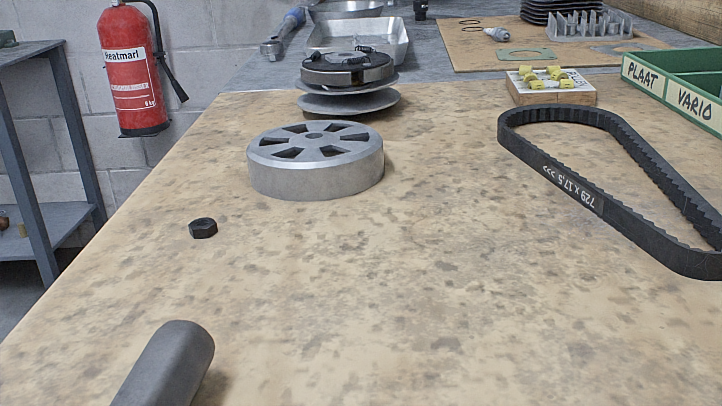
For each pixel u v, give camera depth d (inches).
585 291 12.98
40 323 13.03
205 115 26.80
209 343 10.62
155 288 14.05
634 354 11.09
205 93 83.37
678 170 18.50
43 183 89.63
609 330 11.75
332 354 11.56
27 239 78.83
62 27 79.99
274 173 17.87
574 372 10.75
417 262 14.45
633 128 22.16
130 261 15.27
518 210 16.65
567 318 12.17
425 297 13.11
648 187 17.52
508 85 27.57
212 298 13.54
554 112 23.04
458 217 16.47
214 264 14.90
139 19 74.31
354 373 11.04
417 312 12.63
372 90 23.93
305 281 13.96
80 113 84.02
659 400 10.04
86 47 81.03
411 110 25.75
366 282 13.78
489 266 14.11
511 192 17.73
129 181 89.22
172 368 9.67
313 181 17.67
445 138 22.31
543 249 14.68
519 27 41.46
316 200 17.93
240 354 11.71
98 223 89.59
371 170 18.49
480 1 55.67
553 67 27.20
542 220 16.04
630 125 22.47
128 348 12.08
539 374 10.75
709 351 11.05
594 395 10.22
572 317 12.19
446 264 14.30
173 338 10.20
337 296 13.33
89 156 86.06
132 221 17.38
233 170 20.57
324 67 24.22
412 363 11.20
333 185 17.83
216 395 10.73
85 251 15.89
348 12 43.09
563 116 23.01
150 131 78.84
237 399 10.61
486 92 27.65
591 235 15.17
